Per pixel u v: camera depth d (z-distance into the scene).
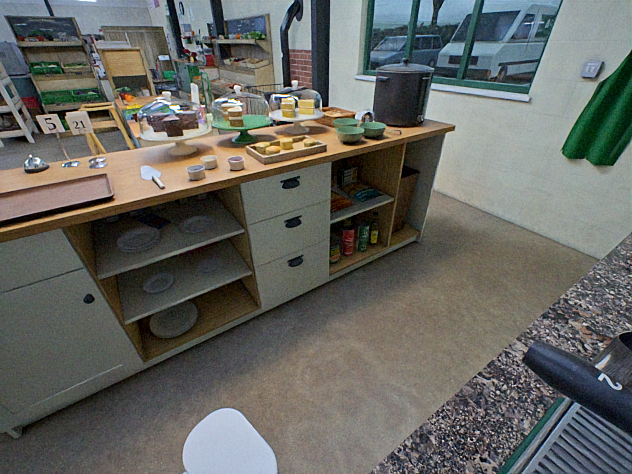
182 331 1.497
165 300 1.358
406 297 1.866
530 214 2.458
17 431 1.217
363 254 2.066
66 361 1.171
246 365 1.486
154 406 1.323
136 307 1.324
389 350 1.550
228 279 1.473
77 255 1.005
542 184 2.314
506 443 0.410
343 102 3.936
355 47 3.451
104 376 1.293
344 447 1.184
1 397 1.096
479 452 0.401
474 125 2.603
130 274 1.511
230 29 6.054
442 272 2.062
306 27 4.067
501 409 0.447
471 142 2.674
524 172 2.393
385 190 1.958
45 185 1.068
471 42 2.496
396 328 1.667
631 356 0.406
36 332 1.056
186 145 1.432
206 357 1.526
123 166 1.276
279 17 4.520
